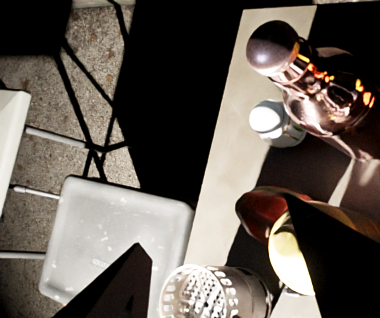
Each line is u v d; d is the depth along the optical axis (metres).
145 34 2.207
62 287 1.332
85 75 2.405
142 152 2.076
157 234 1.171
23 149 2.593
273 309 0.586
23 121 1.379
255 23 0.684
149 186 2.015
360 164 0.558
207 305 0.594
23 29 2.825
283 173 0.613
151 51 2.163
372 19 0.584
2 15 2.992
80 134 2.340
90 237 1.305
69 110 2.426
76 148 2.336
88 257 1.295
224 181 0.663
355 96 0.403
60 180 2.361
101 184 1.314
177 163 1.950
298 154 0.606
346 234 0.107
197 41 2.014
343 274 0.094
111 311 0.134
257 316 0.561
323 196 0.577
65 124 2.423
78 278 1.302
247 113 0.663
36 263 2.347
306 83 0.375
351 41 0.594
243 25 0.696
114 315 0.135
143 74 2.164
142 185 2.036
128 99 2.190
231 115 0.678
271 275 0.596
